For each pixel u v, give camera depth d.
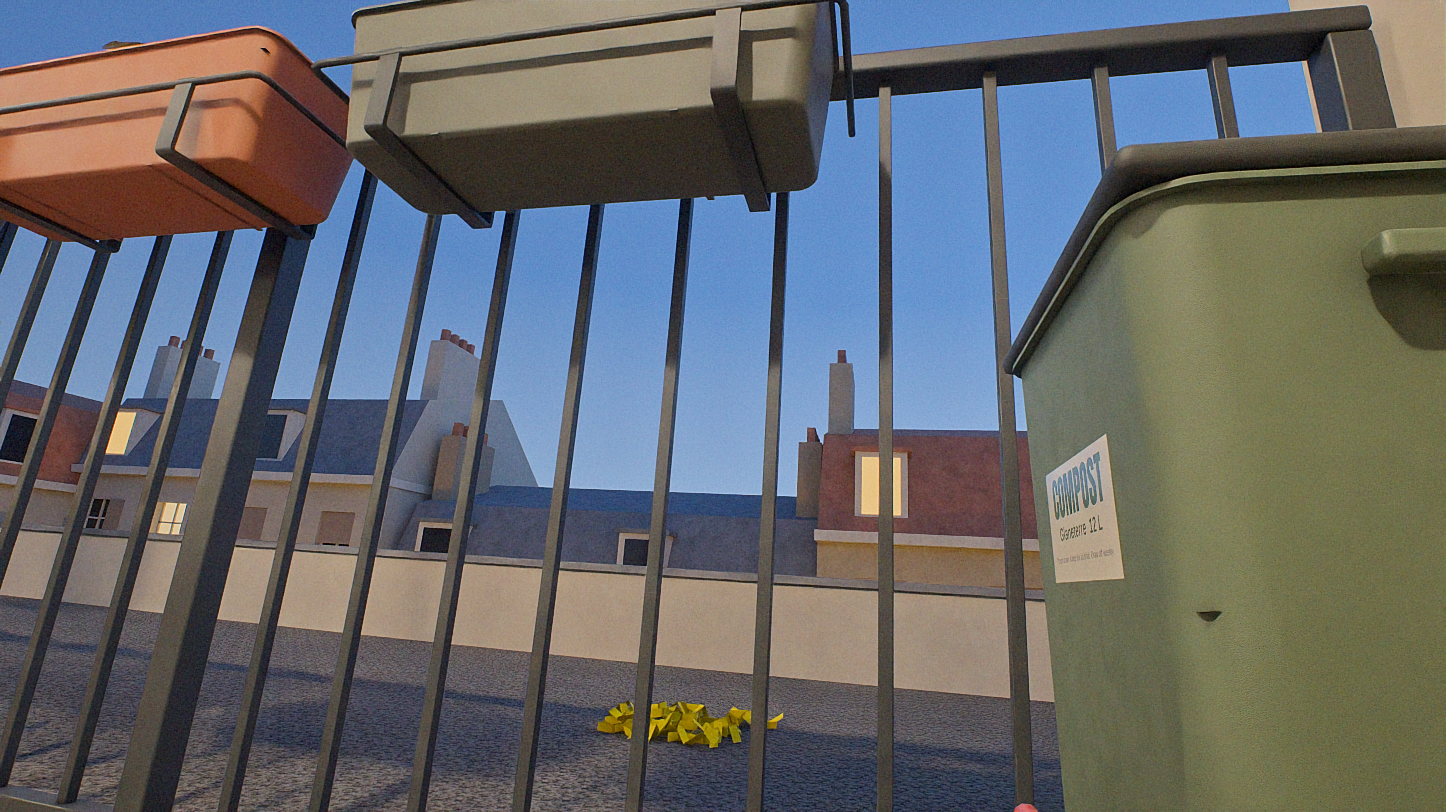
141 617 3.678
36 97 0.801
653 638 0.663
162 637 0.770
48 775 1.144
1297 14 0.676
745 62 0.590
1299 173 0.273
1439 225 0.263
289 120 0.765
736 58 0.565
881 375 0.685
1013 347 0.516
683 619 3.333
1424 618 0.234
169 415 0.876
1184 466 0.271
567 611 3.471
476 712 1.927
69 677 1.960
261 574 3.931
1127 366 0.308
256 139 0.729
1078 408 0.384
